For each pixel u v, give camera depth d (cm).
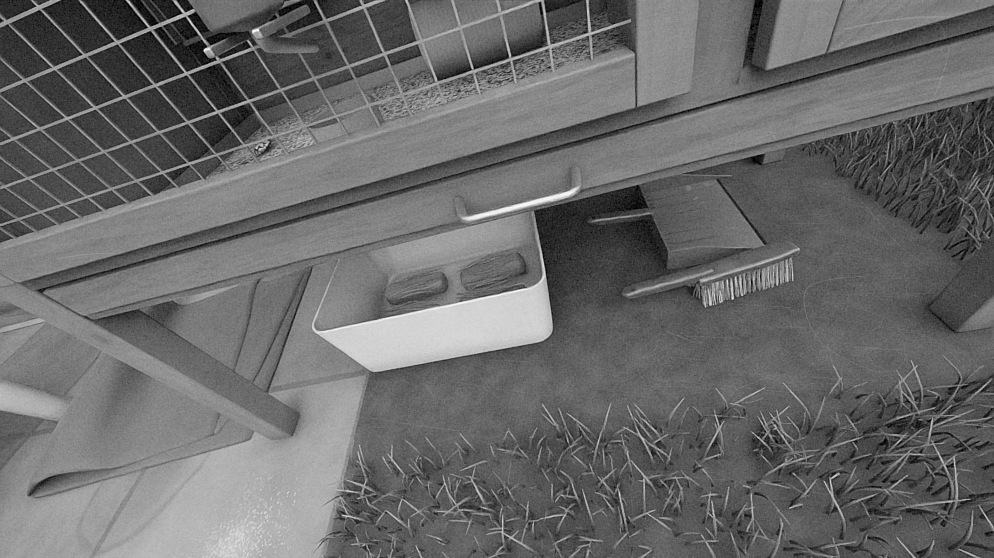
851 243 61.2
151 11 52.4
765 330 55.1
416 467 53.5
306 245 33.8
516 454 52.6
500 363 63.9
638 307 64.1
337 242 33.7
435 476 53.6
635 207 82.6
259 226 32.4
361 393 67.7
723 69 24.5
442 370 66.3
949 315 48.0
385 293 78.7
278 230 32.5
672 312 61.5
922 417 39.1
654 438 49.1
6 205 36.9
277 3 17.1
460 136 25.1
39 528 66.6
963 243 55.9
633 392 54.1
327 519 53.5
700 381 52.6
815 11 20.6
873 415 44.3
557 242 81.7
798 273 60.1
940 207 61.3
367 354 64.4
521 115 24.2
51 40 43.5
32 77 22.6
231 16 16.1
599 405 54.2
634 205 83.2
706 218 73.6
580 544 43.5
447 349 64.4
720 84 25.1
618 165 29.0
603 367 58.1
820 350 51.0
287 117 71.0
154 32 21.3
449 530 48.3
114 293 37.6
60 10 45.1
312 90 69.7
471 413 58.9
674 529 42.1
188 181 55.3
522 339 63.1
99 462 70.6
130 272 35.6
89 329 41.9
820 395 47.3
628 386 54.9
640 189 78.9
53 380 99.2
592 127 27.0
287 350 81.5
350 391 68.7
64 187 41.7
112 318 43.2
